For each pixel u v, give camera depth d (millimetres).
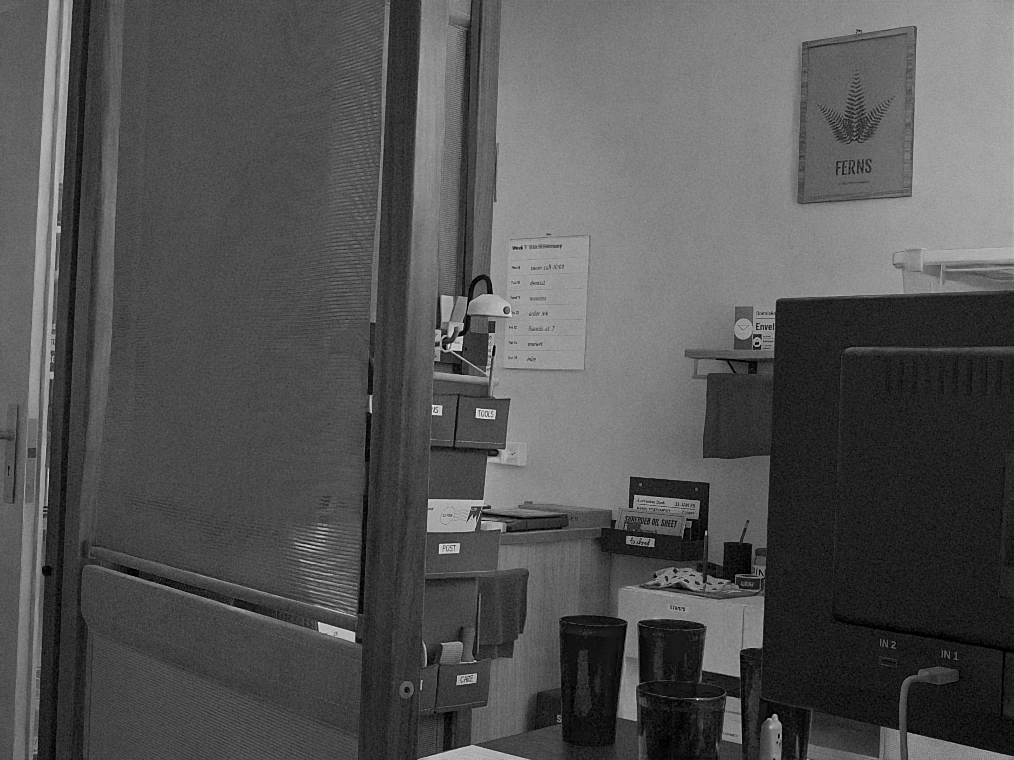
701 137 3737
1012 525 861
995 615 947
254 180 1320
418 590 1098
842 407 1049
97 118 1591
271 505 1268
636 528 3708
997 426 952
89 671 1574
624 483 3856
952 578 973
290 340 1255
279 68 1292
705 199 3721
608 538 3732
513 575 3425
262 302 1297
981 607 955
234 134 1358
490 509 3759
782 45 3586
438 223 1106
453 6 2080
